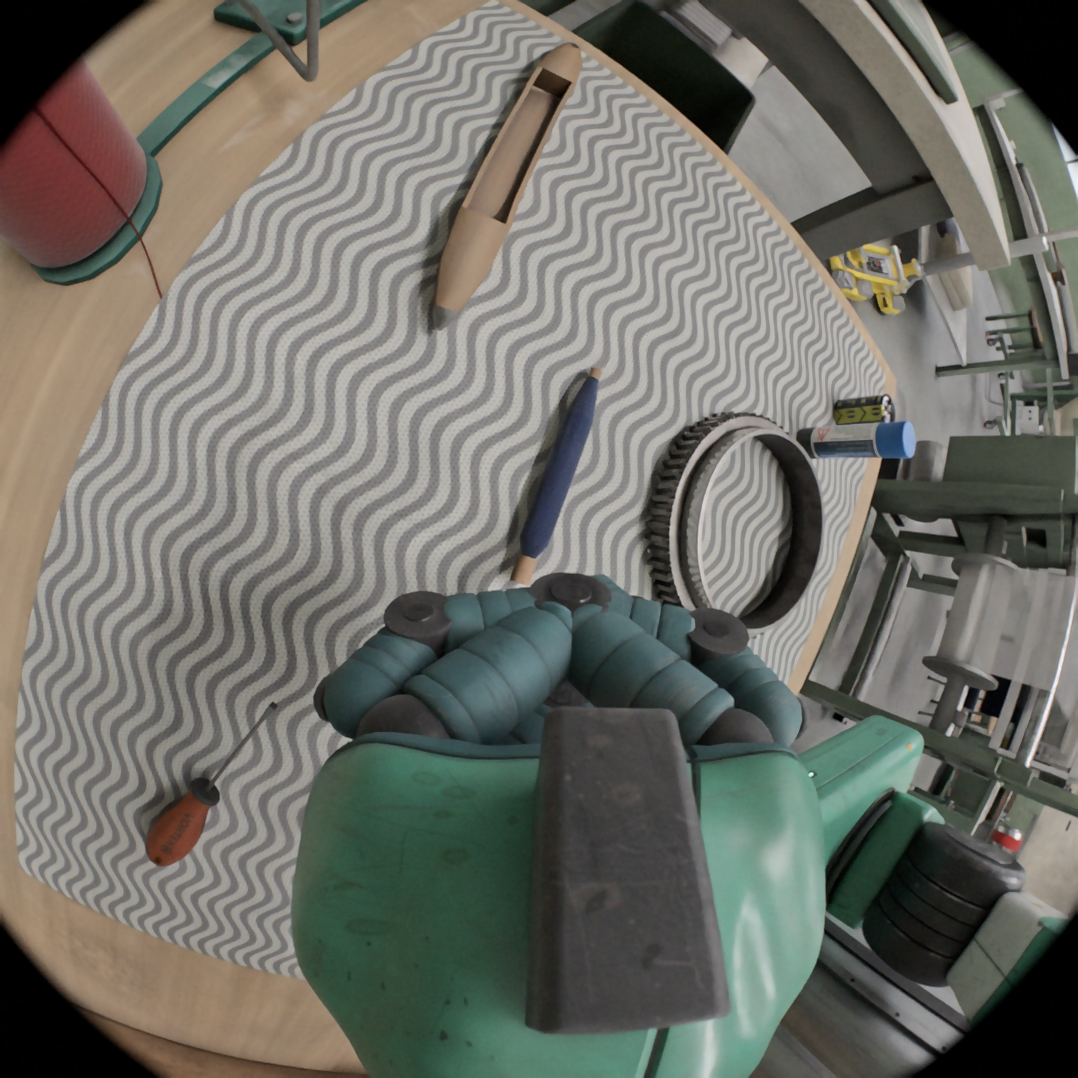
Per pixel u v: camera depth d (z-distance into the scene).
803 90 0.245
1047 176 1.370
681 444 0.259
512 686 0.080
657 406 0.257
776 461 0.303
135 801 0.161
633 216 0.239
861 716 0.969
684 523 0.246
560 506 0.224
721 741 0.068
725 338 0.274
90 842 0.146
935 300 1.507
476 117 0.193
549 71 0.184
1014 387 3.140
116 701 0.158
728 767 0.057
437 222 0.197
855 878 0.265
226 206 0.155
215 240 0.156
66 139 0.062
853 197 0.344
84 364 0.138
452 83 0.184
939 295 1.517
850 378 0.340
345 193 0.176
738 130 0.504
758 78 1.217
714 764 0.058
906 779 0.307
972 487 0.899
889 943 0.181
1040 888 1.534
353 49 0.157
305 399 0.186
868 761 0.289
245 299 0.168
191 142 0.137
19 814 0.123
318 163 0.167
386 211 0.186
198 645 0.176
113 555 0.155
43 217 0.080
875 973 0.207
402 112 0.178
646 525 0.260
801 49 0.204
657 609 0.099
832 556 0.347
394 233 0.190
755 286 0.283
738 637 0.092
